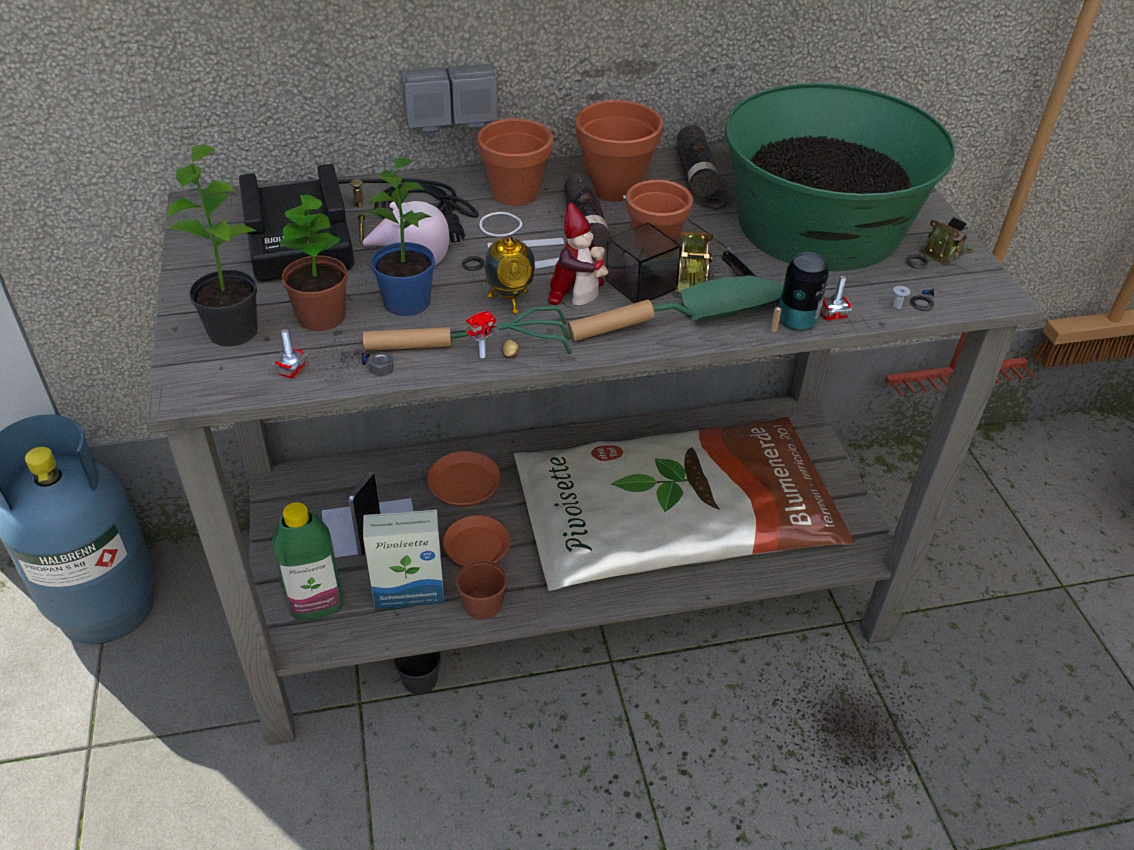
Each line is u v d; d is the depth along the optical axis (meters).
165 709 2.044
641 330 1.530
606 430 2.302
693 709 2.058
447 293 1.588
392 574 1.887
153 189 1.786
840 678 2.113
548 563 1.995
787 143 1.745
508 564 2.032
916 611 2.237
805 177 1.662
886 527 2.112
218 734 2.006
